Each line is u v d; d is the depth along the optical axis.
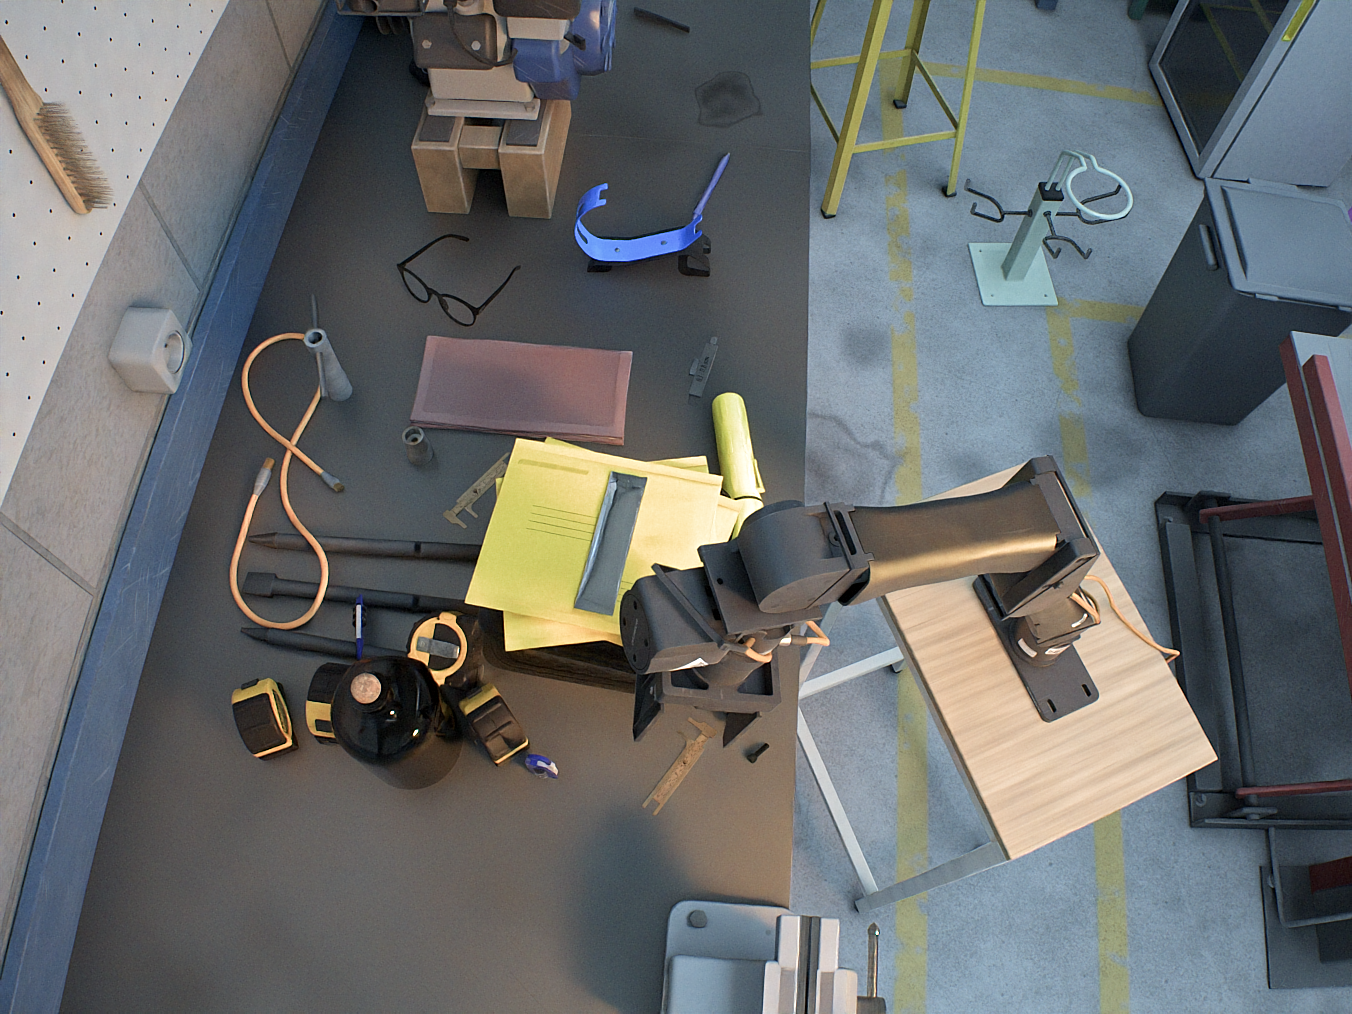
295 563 1.131
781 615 0.693
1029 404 2.301
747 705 0.797
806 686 1.863
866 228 2.529
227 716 1.050
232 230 1.241
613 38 1.255
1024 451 2.245
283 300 1.297
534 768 1.000
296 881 0.976
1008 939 1.781
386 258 1.328
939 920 1.798
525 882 0.982
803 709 1.978
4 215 0.767
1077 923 1.792
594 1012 0.928
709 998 0.869
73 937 0.936
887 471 2.217
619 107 1.461
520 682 1.074
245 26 1.196
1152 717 1.101
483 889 0.978
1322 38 2.172
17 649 0.870
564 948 0.954
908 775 1.920
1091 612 0.892
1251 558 2.132
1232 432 2.279
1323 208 1.884
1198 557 2.132
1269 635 2.051
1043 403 2.303
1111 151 2.686
